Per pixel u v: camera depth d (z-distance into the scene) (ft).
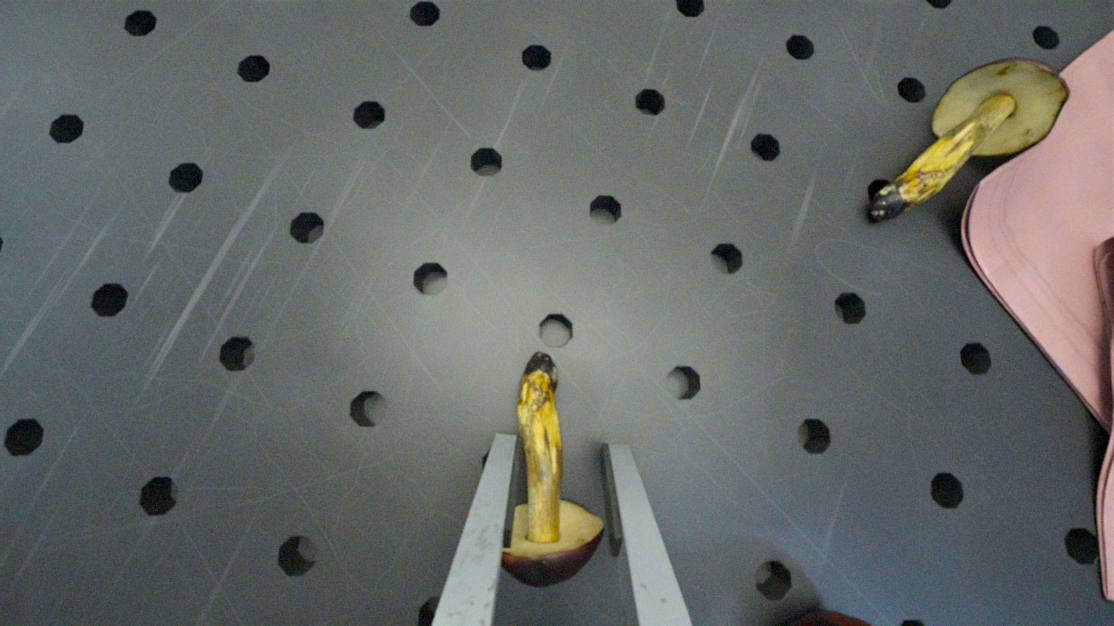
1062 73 0.561
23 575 0.423
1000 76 0.474
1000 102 0.481
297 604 0.429
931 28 0.583
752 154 0.538
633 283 0.502
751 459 0.473
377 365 0.473
